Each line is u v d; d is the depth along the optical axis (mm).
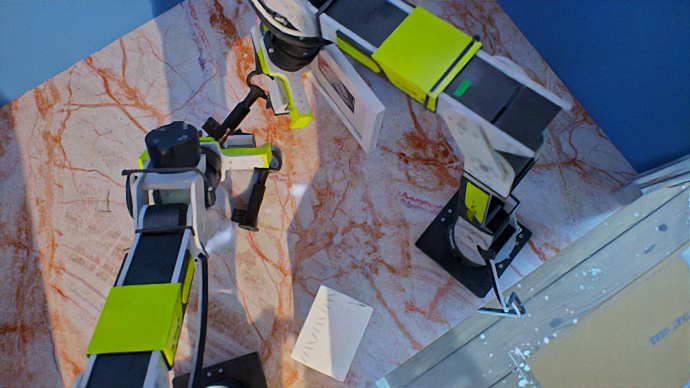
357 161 908
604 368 1590
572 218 882
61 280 868
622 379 1583
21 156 916
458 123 468
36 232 886
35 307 859
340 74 740
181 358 839
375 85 939
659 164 835
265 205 893
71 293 863
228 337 845
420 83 462
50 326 852
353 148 913
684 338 1607
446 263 852
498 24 963
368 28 493
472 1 974
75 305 859
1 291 865
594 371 1589
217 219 888
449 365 1600
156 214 576
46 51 884
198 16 973
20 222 890
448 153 910
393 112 927
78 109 935
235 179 903
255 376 817
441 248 858
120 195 899
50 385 832
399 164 906
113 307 483
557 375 1587
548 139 913
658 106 766
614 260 1665
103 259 875
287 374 831
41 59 893
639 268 1658
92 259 875
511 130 437
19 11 780
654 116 784
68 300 861
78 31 887
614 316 1624
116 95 940
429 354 1608
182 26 969
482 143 461
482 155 482
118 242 881
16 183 906
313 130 921
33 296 863
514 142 432
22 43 837
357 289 860
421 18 484
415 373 1596
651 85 754
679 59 686
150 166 623
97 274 870
